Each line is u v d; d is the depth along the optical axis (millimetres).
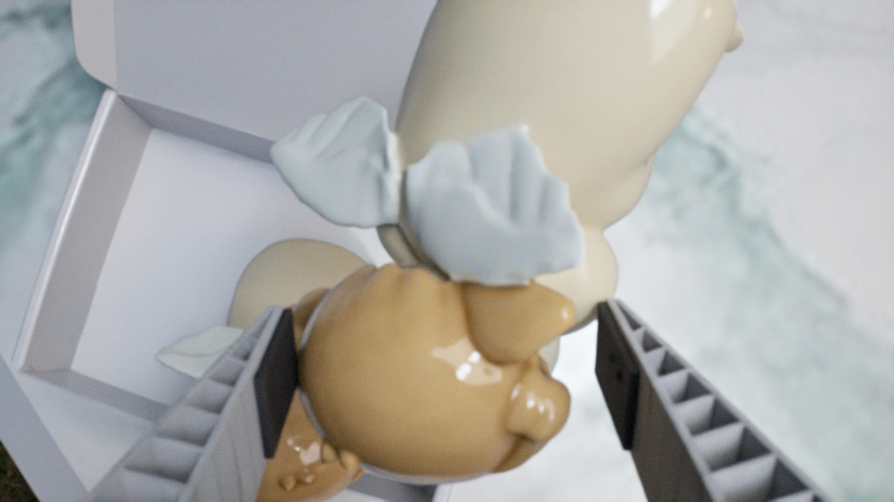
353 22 307
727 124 444
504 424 147
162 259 411
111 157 377
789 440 425
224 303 411
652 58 141
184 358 326
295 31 315
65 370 391
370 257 419
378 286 155
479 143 154
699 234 435
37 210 411
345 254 380
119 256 410
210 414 123
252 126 356
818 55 454
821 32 456
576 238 132
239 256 414
